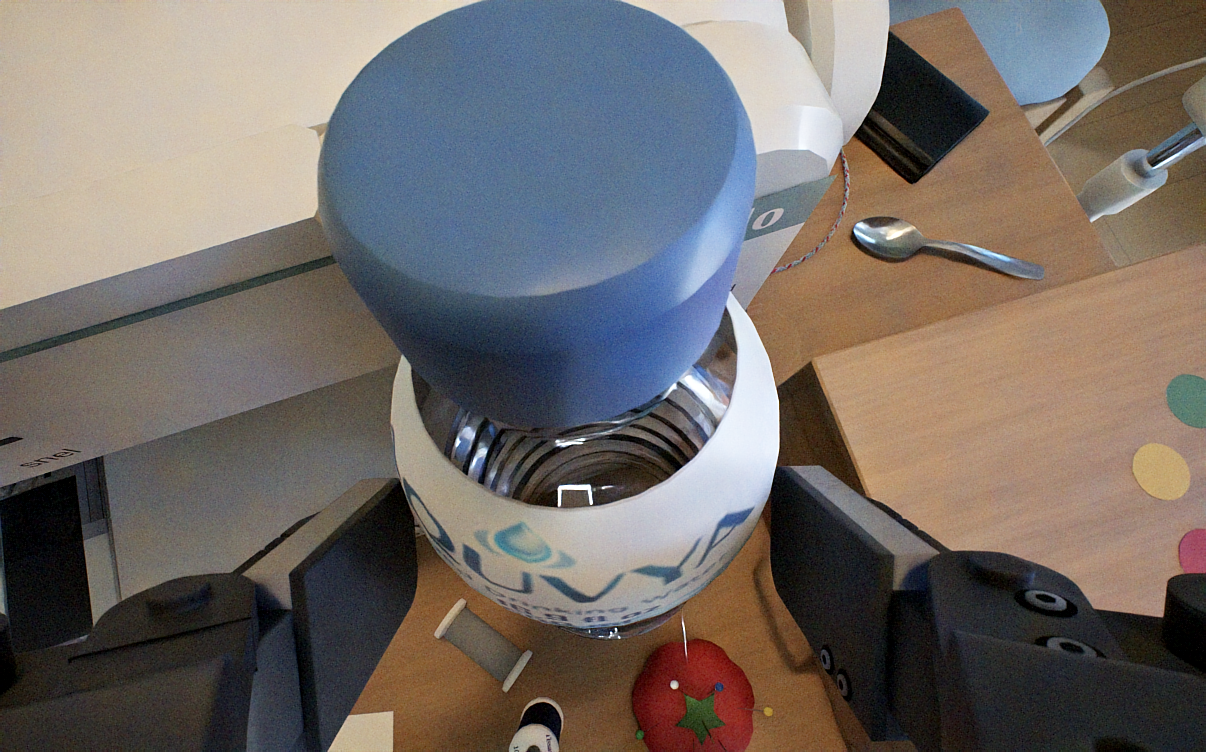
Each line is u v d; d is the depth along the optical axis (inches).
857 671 2.71
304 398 11.59
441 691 13.57
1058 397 9.34
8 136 4.22
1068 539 8.78
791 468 3.72
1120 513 8.89
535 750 11.98
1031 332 9.61
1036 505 8.90
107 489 11.12
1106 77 31.35
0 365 4.64
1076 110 32.47
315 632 2.53
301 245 4.47
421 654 13.76
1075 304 9.74
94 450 6.72
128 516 10.99
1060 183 17.10
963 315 9.68
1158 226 49.41
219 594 2.20
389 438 11.40
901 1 28.67
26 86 4.33
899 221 16.43
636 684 12.90
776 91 4.47
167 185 4.18
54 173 4.22
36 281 4.03
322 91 4.39
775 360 15.66
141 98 4.31
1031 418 9.24
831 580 2.98
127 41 4.44
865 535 2.67
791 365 15.63
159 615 2.05
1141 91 52.83
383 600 3.35
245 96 4.33
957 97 17.12
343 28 4.49
